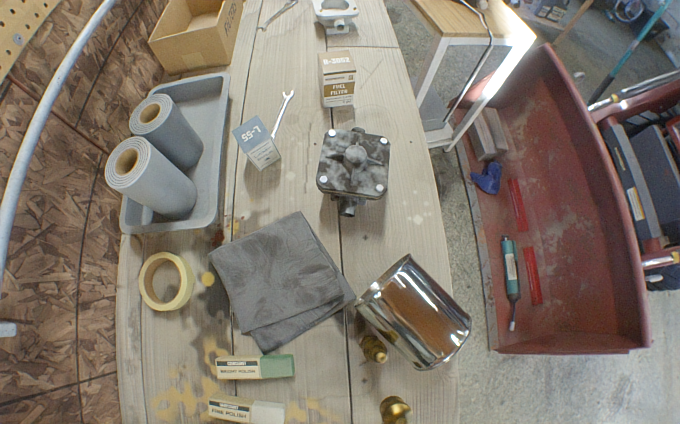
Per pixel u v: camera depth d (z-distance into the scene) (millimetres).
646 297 576
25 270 214
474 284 1167
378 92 521
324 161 388
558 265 1097
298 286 398
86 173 337
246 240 397
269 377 342
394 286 303
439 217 443
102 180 377
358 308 330
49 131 254
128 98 433
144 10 426
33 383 189
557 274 1094
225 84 463
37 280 231
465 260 1201
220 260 383
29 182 226
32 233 231
